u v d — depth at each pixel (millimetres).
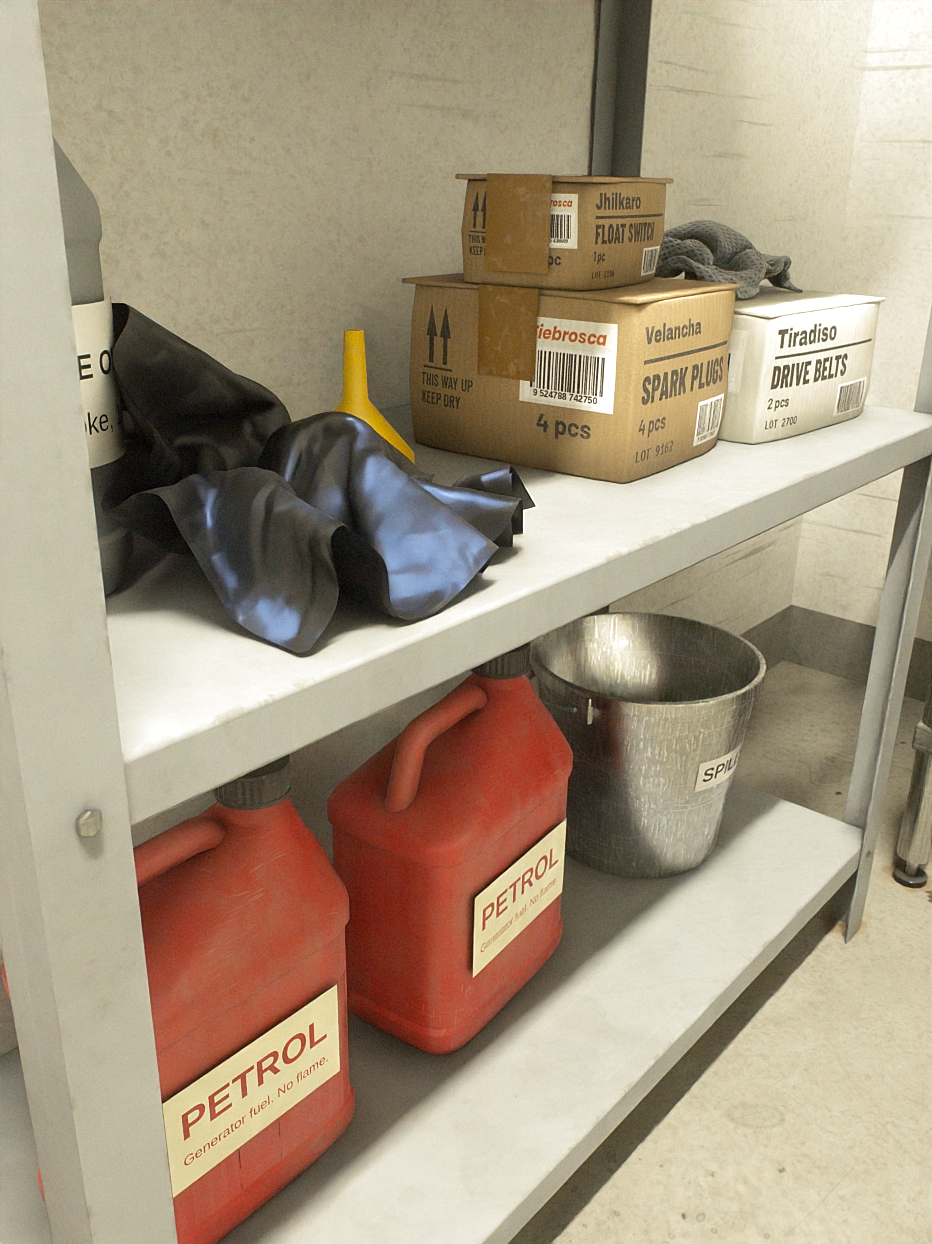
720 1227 847
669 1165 899
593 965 943
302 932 666
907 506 1029
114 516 484
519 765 825
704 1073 993
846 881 1183
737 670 1100
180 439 567
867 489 1677
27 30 295
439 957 795
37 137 304
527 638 559
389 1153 758
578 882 1053
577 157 1093
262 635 479
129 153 735
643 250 772
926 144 1493
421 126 926
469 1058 841
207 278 805
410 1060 838
